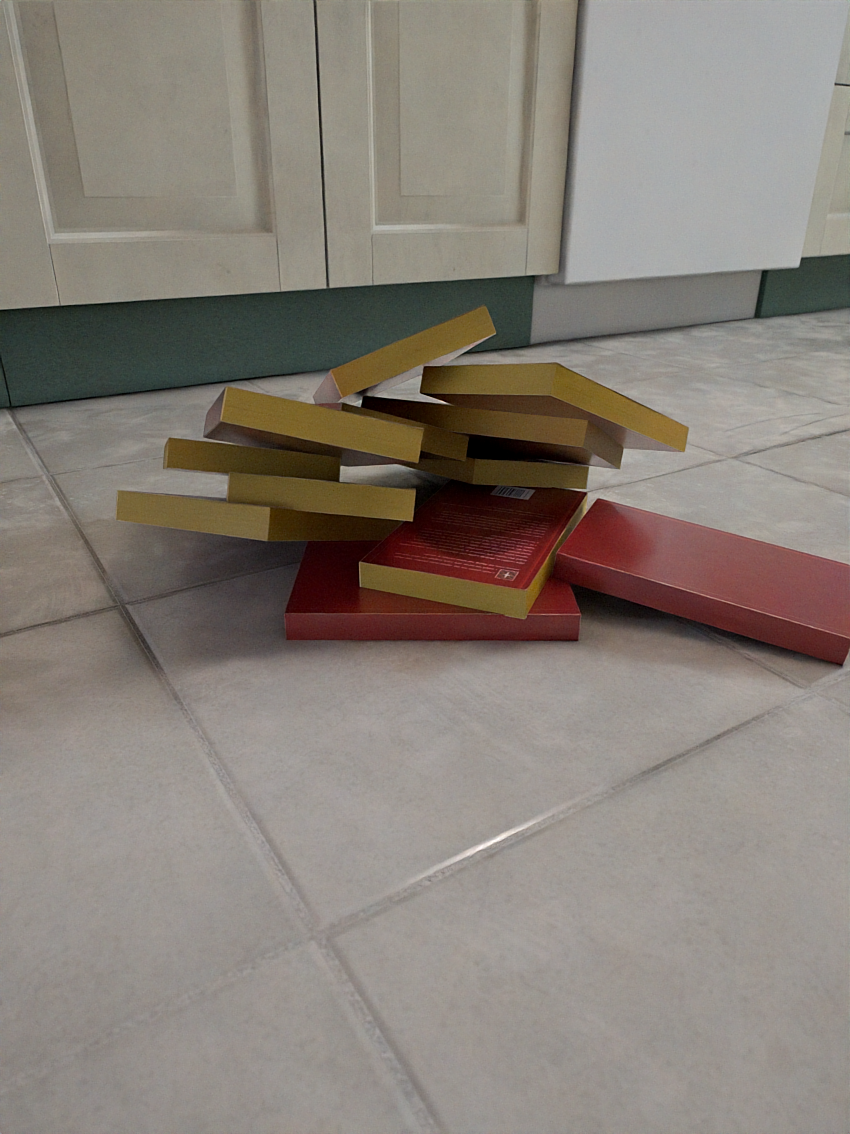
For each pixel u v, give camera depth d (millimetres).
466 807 357
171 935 296
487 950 291
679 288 1504
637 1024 266
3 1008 269
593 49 1125
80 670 454
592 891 315
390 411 597
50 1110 240
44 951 289
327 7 932
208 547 606
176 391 1049
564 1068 252
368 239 1065
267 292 1079
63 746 393
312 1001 272
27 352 952
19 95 810
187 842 337
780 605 481
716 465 791
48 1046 257
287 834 341
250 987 277
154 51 858
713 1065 253
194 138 910
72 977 280
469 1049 258
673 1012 270
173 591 541
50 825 345
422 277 1129
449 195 1105
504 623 481
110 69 843
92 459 794
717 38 1233
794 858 331
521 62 1094
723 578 505
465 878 321
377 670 456
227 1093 245
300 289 1041
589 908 308
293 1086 247
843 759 389
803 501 703
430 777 375
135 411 958
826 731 408
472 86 1064
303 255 1026
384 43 987
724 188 1357
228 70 904
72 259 889
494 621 480
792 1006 272
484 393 502
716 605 481
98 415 940
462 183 1109
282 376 1133
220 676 449
